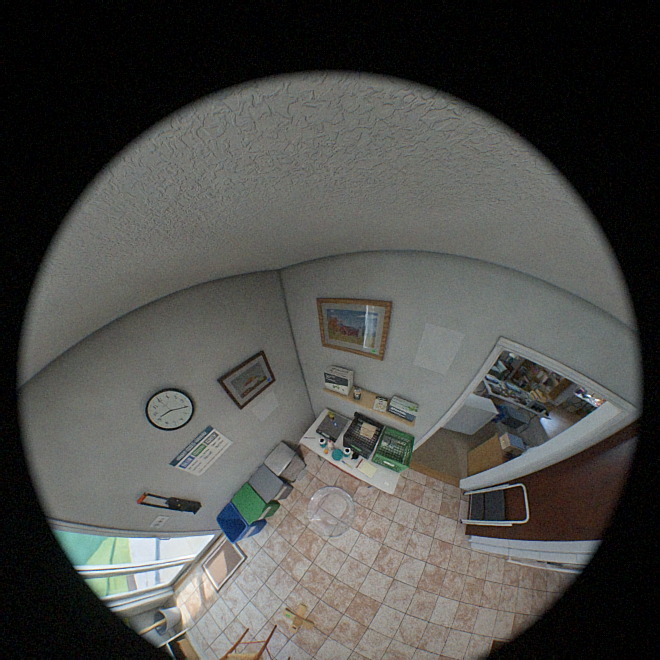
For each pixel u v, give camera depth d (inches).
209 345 27.19
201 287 20.24
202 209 3.08
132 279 4.61
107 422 9.20
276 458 57.00
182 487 25.18
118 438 11.07
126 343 11.14
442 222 5.98
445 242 9.90
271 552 39.30
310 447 57.63
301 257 23.85
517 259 5.70
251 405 45.39
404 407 37.33
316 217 7.70
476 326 18.22
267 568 33.02
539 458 16.73
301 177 3.06
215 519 37.08
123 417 12.21
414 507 51.17
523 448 30.60
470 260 12.47
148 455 17.05
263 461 59.52
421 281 19.95
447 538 34.82
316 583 29.24
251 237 9.07
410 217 6.64
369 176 3.03
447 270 15.91
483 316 16.35
